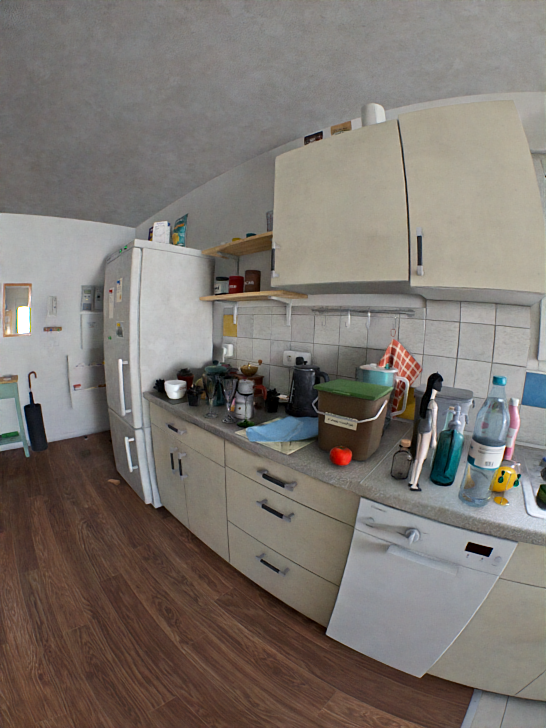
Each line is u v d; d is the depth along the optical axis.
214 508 1.228
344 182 0.912
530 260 0.554
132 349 1.501
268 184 1.565
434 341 1.060
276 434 1.003
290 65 0.777
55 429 2.530
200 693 0.558
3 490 1.475
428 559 0.557
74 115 0.896
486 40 0.374
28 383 2.269
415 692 0.505
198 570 1.244
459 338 0.988
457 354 1.002
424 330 1.084
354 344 1.312
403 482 0.674
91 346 2.699
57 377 2.522
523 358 0.816
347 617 0.736
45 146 1.070
